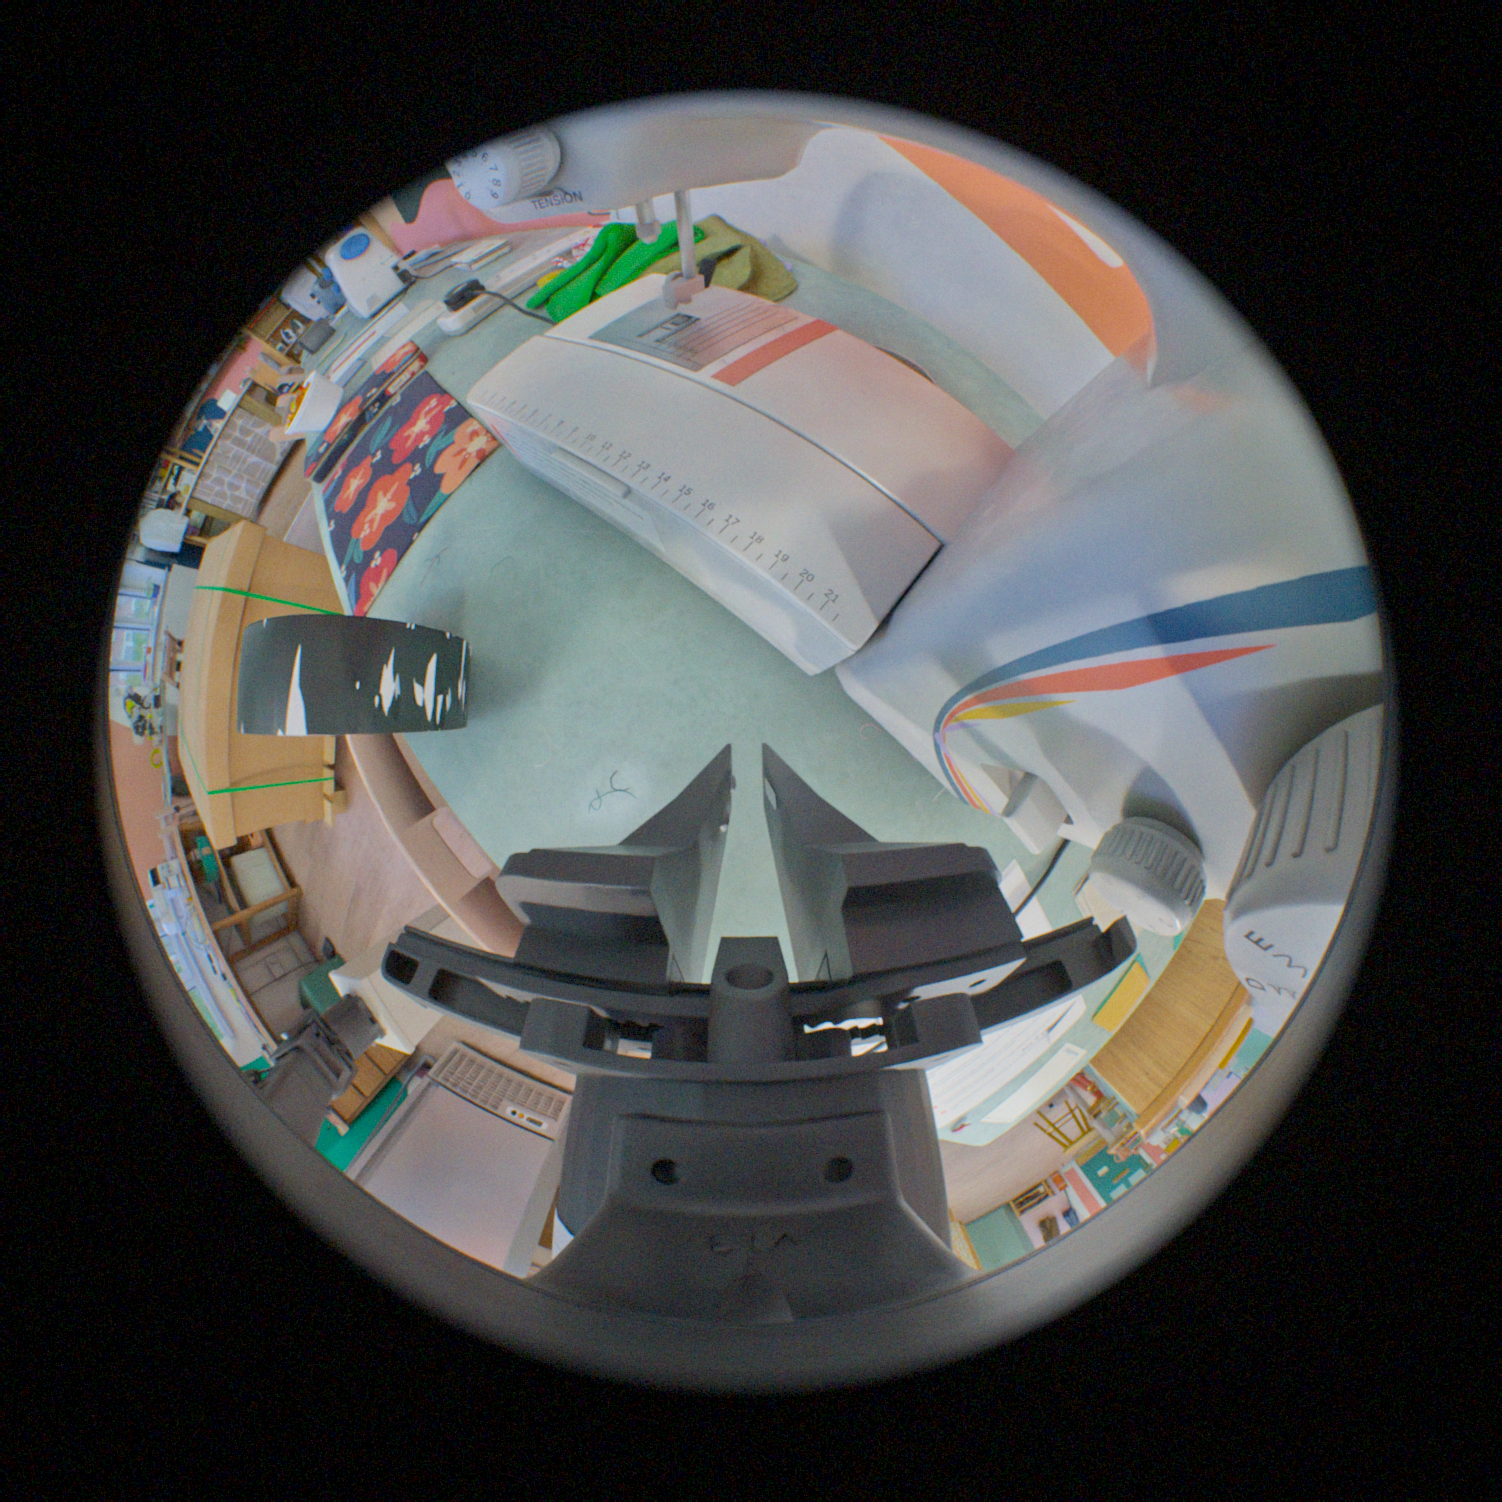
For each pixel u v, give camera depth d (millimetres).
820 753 197
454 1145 468
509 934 225
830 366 99
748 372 98
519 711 192
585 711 193
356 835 925
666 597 190
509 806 195
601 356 95
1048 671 51
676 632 191
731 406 100
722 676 194
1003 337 150
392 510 174
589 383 97
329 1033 121
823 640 119
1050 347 122
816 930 67
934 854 50
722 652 193
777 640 163
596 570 188
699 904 81
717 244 105
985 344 172
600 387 97
